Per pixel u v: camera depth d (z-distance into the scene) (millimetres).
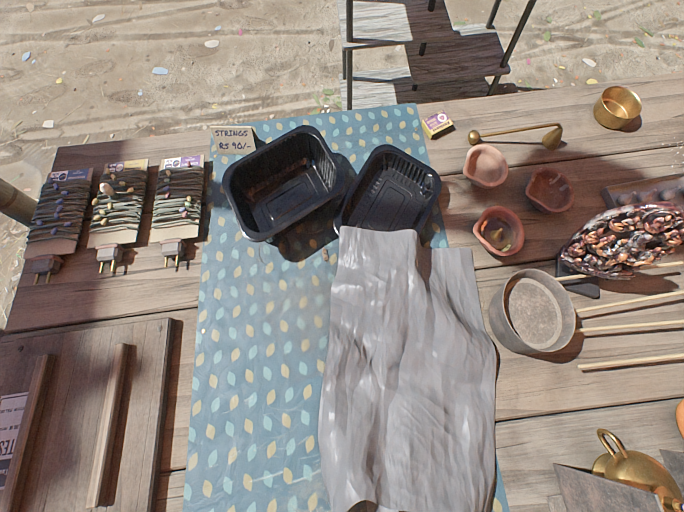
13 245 1461
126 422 426
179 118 1715
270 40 1922
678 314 482
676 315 481
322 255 526
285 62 1852
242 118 1706
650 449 420
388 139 609
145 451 414
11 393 443
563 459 417
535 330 432
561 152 591
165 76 1832
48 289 515
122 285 514
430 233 537
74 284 517
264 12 2016
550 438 426
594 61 1804
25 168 1614
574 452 420
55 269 512
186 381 460
